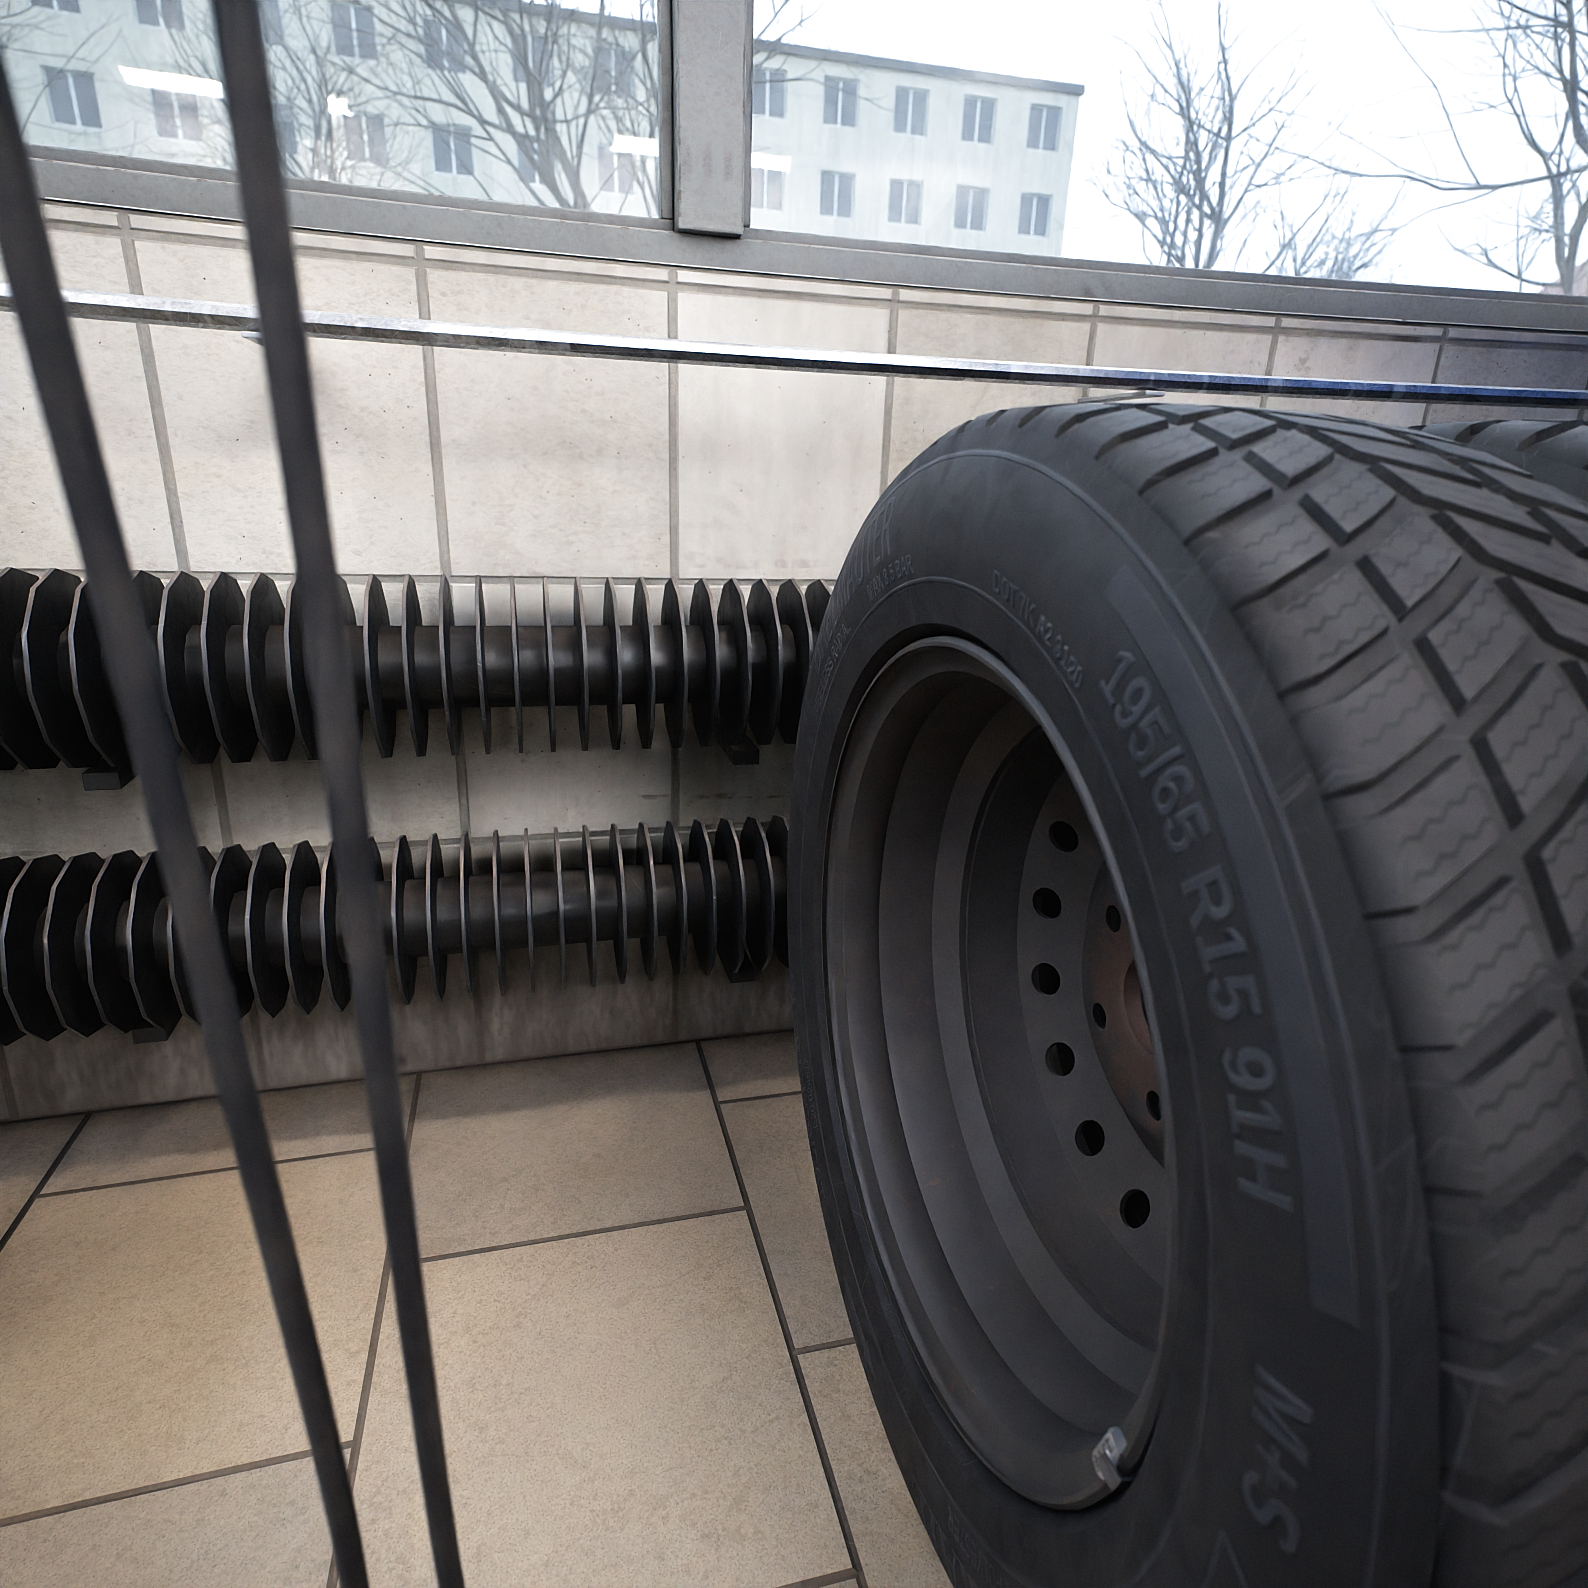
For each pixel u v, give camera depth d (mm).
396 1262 272
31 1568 570
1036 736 600
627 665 819
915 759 649
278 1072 976
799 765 726
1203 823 293
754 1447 642
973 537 429
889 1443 648
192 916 222
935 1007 725
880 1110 693
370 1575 567
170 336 775
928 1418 552
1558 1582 249
